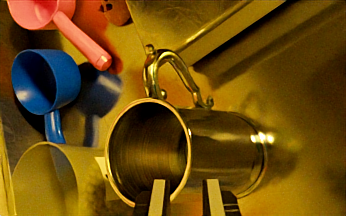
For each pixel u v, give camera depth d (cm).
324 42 32.0
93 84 49.4
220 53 38.2
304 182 31.3
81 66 51.5
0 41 55.0
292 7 34.3
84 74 50.9
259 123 34.5
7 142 46.7
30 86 50.9
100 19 50.6
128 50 46.4
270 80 34.5
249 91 35.6
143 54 44.8
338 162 29.9
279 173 32.7
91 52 46.3
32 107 49.0
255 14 33.7
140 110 27.0
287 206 31.8
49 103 50.9
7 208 45.6
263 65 35.1
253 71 35.7
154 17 34.8
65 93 46.4
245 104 35.7
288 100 33.2
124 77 46.1
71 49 53.5
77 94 49.6
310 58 32.6
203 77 39.0
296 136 32.3
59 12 49.4
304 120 32.1
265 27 35.6
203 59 39.4
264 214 32.9
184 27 32.4
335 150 30.2
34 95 50.8
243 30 37.0
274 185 32.8
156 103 25.1
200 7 31.7
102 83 48.4
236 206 13.2
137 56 45.3
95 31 50.9
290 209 31.6
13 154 46.5
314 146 31.2
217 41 35.9
